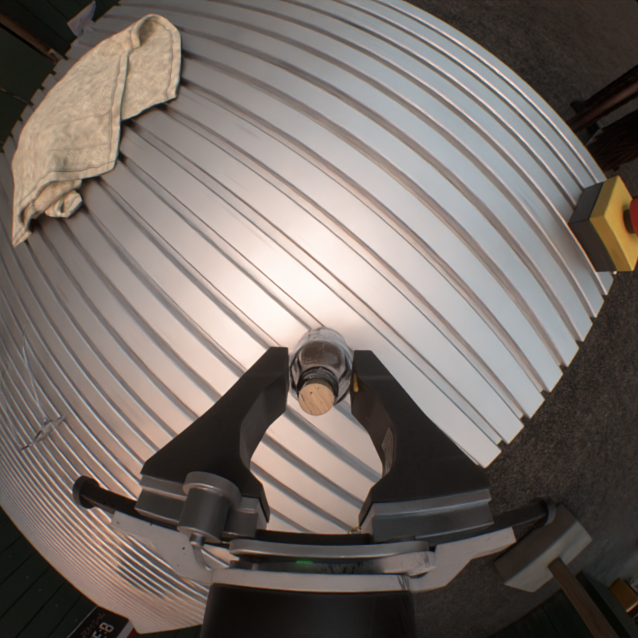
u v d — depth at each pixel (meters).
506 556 1.049
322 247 0.206
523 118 0.179
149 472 0.071
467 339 0.207
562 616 0.848
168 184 0.207
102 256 0.218
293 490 0.232
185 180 0.206
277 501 0.235
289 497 0.234
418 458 0.081
